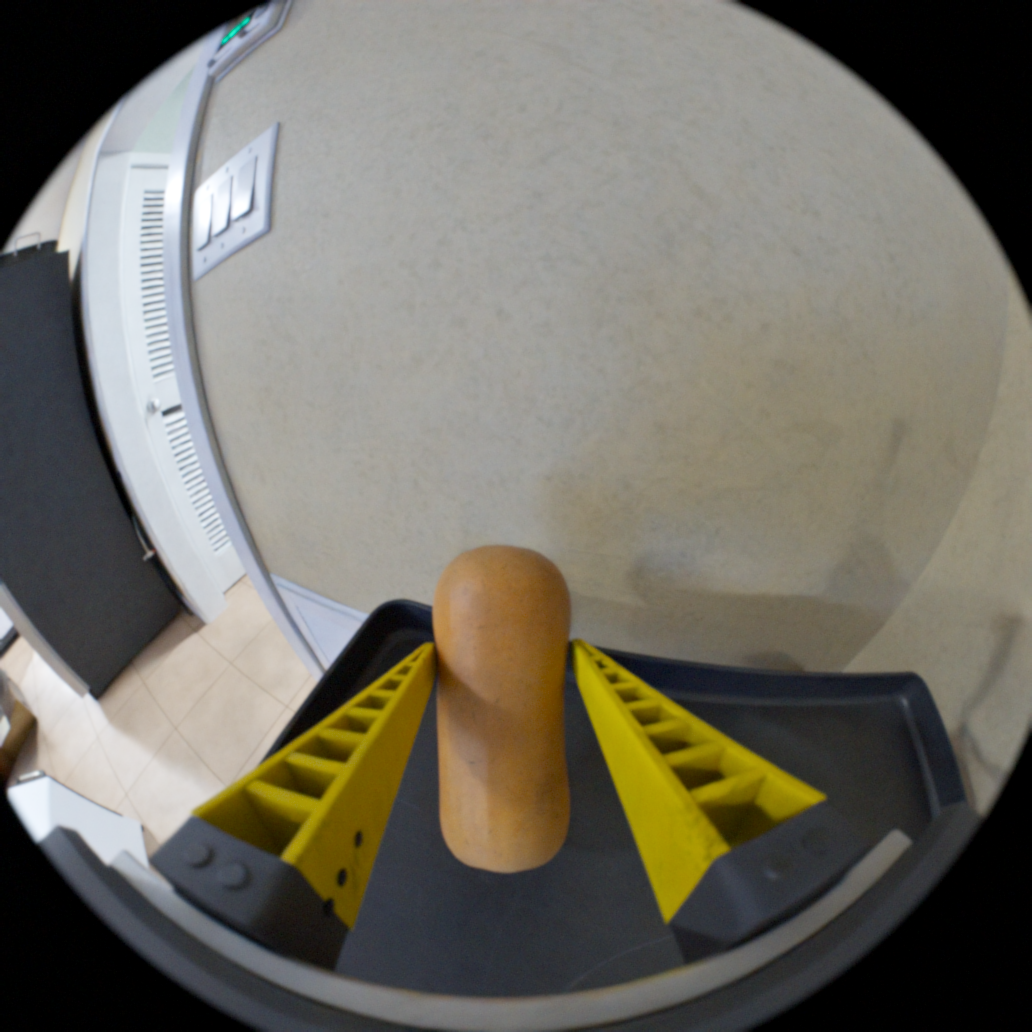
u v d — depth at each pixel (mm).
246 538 404
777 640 231
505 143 107
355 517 305
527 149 108
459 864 89
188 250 179
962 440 75
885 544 148
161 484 788
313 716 129
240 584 1300
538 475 223
